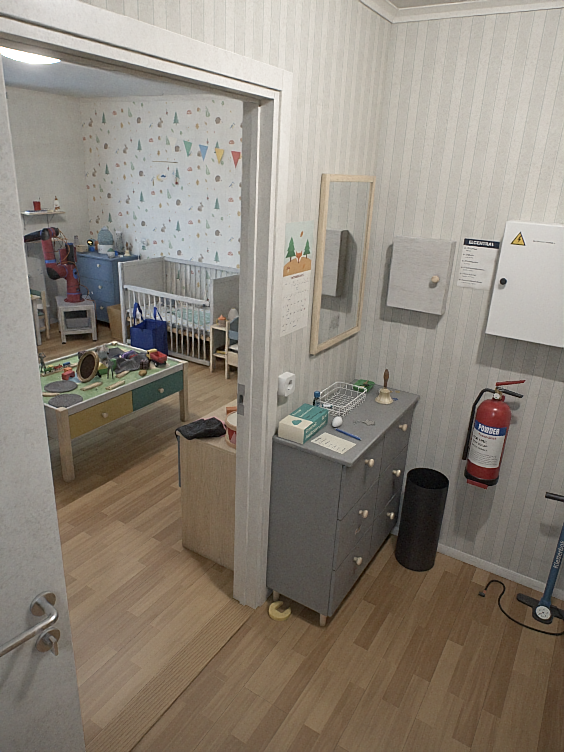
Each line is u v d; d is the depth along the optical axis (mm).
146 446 3712
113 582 2500
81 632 2227
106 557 2655
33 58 3190
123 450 3645
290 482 2151
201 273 5788
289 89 1699
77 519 2924
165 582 2516
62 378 3571
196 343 5906
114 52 1143
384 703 1994
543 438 2377
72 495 3130
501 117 2118
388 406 2458
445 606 2460
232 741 1835
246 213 1831
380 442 2286
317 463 2052
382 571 2657
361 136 2232
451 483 2674
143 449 3671
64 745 1211
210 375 5026
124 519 2944
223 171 5280
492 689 2071
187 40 1294
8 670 1040
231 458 2396
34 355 913
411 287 2424
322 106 1915
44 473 988
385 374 2457
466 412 2530
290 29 1653
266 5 1531
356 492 2158
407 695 2030
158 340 5162
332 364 2508
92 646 2166
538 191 2121
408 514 2599
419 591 2541
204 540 2655
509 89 2077
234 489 2441
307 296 2138
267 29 1559
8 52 3125
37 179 5802
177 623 2295
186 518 2681
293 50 1690
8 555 975
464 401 2520
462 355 2465
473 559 2719
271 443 2137
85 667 2075
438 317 2474
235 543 2331
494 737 1893
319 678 2079
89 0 1069
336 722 1917
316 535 2156
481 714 1972
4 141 790
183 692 1997
